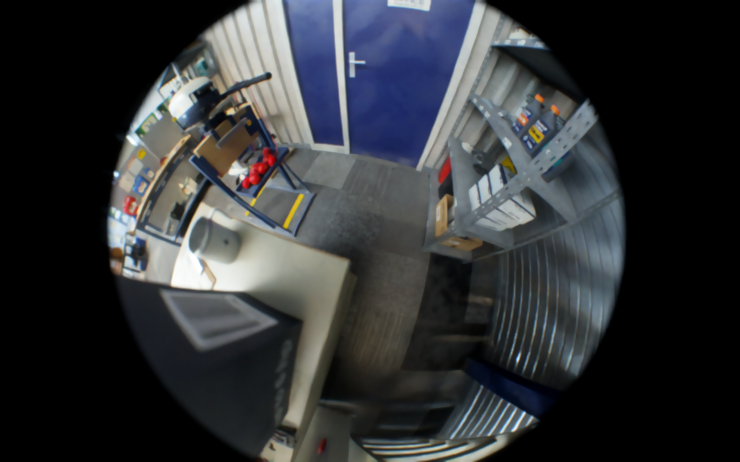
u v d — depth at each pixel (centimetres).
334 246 120.1
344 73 71.7
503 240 64.7
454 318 98.7
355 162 156.5
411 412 61.7
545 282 50.6
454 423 42.1
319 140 151.9
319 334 20.4
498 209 50.4
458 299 105.0
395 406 66.1
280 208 131.6
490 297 104.1
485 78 42.8
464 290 107.8
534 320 47.7
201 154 35.4
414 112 94.6
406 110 95.1
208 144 36.9
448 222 114.1
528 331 48.1
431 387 73.2
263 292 22.4
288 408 12.5
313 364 18.0
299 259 25.2
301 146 163.6
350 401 68.5
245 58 42.0
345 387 74.8
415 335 94.5
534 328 44.4
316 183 144.0
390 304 104.2
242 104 75.0
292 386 15.4
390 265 115.8
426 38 33.9
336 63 64.3
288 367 15.0
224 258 21.1
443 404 62.5
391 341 92.8
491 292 105.9
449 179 107.2
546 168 18.7
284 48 44.3
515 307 71.0
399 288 109.0
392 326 97.6
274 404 8.8
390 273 113.4
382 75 70.2
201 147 33.8
